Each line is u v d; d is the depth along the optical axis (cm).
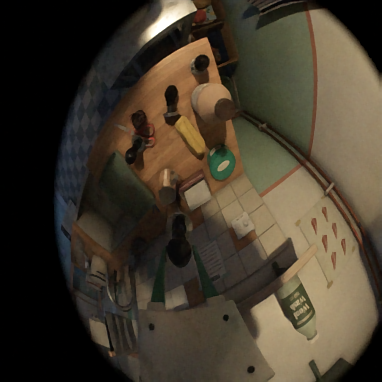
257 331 31.0
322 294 28.9
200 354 5.1
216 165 49.6
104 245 47.6
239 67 72.8
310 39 15.1
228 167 53.1
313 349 17.9
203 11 23.2
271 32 27.0
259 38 35.9
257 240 48.4
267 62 46.3
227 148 49.6
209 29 38.3
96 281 30.3
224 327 7.9
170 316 7.3
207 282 13.9
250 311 36.0
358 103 14.2
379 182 15.4
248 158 74.9
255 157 73.5
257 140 81.8
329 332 18.5
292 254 41.7
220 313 9.2
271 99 65.9
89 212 37.5
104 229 52.6
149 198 48.0
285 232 47.0
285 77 43.4
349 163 31.3
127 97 19.9
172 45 50.5
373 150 15.2
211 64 28.2
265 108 78.2
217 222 58.2
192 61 24.3
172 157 44.0
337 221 39.0
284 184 58.2
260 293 23.0
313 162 55.1
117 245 54.1
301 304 22.0
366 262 22.2
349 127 24.1
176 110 33.8
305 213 47.5
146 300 45.3
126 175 35.1
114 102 49.2
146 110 27.5
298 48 23.7
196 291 44.2
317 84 28.8
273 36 28.4
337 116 28.0
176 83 27.6
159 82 24.2
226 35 45.4
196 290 44.5
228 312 9.4
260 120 90.1
